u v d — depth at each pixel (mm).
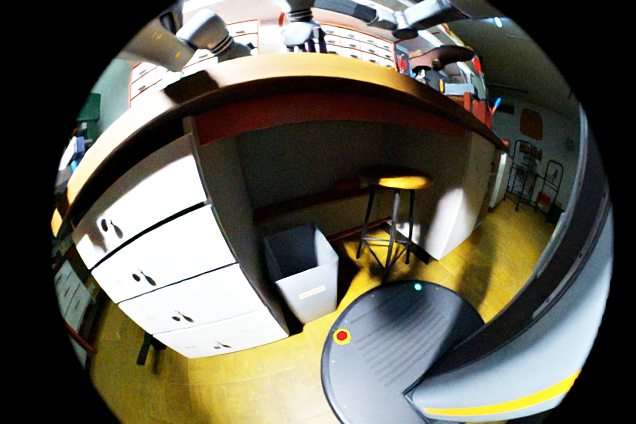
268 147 711
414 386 250
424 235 886
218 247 256
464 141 457
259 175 769
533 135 1110
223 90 114
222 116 176
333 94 231
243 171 717
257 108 196
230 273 295
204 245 240
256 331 436
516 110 1214
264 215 750
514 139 1740
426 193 779
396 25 165
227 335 390
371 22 167
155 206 158
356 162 973
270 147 716
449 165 583
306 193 946
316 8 105
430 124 353
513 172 2180
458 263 902
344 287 871
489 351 110
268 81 134
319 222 1096
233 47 122
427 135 621
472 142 429
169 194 166
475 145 450
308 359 552
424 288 514
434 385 175
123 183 98
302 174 873
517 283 612
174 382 299
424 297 483
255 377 463
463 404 83
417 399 198
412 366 303
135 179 113
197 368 423
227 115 180
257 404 357
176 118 118
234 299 333
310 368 517
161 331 258
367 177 543
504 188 1469
